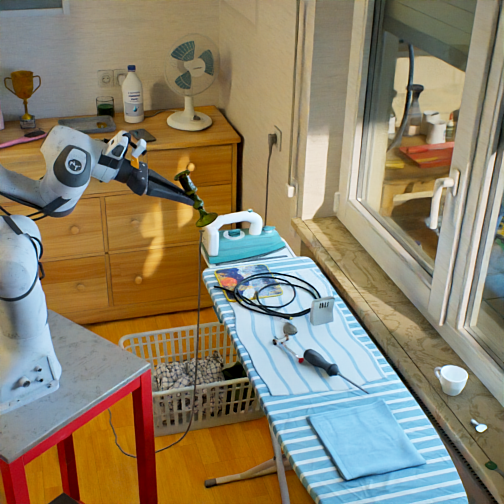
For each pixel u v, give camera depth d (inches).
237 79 132.55
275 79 112.58
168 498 106.92
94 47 136.14
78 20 133.22
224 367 130.85
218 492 107.98
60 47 134.59
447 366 75.85
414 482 63.77
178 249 139.73
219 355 123.53
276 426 69.57
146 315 145.21
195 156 131.79
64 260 134.69
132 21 135.73
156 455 114.18
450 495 62.57
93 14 133.41
